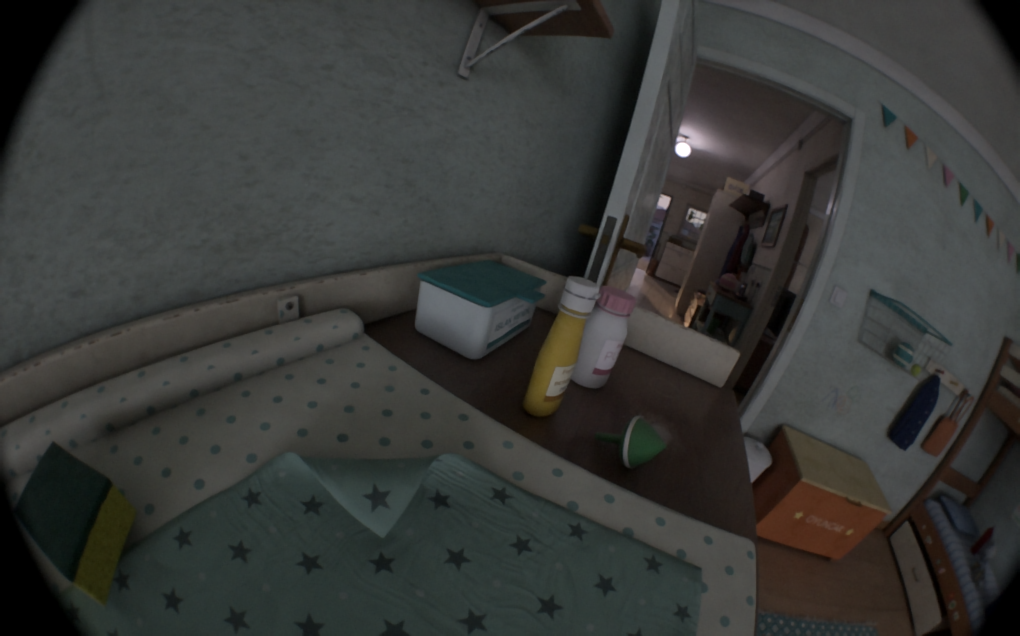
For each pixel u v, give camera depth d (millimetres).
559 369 289
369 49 226
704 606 121
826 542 799
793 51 774
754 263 2726
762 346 2283
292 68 173
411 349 365
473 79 374
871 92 612
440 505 169
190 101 107
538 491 200
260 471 133
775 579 768
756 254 2743
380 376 267
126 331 109
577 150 781
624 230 659
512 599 122
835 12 449
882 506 637
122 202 87
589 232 690
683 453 305
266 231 235
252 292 231
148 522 57
